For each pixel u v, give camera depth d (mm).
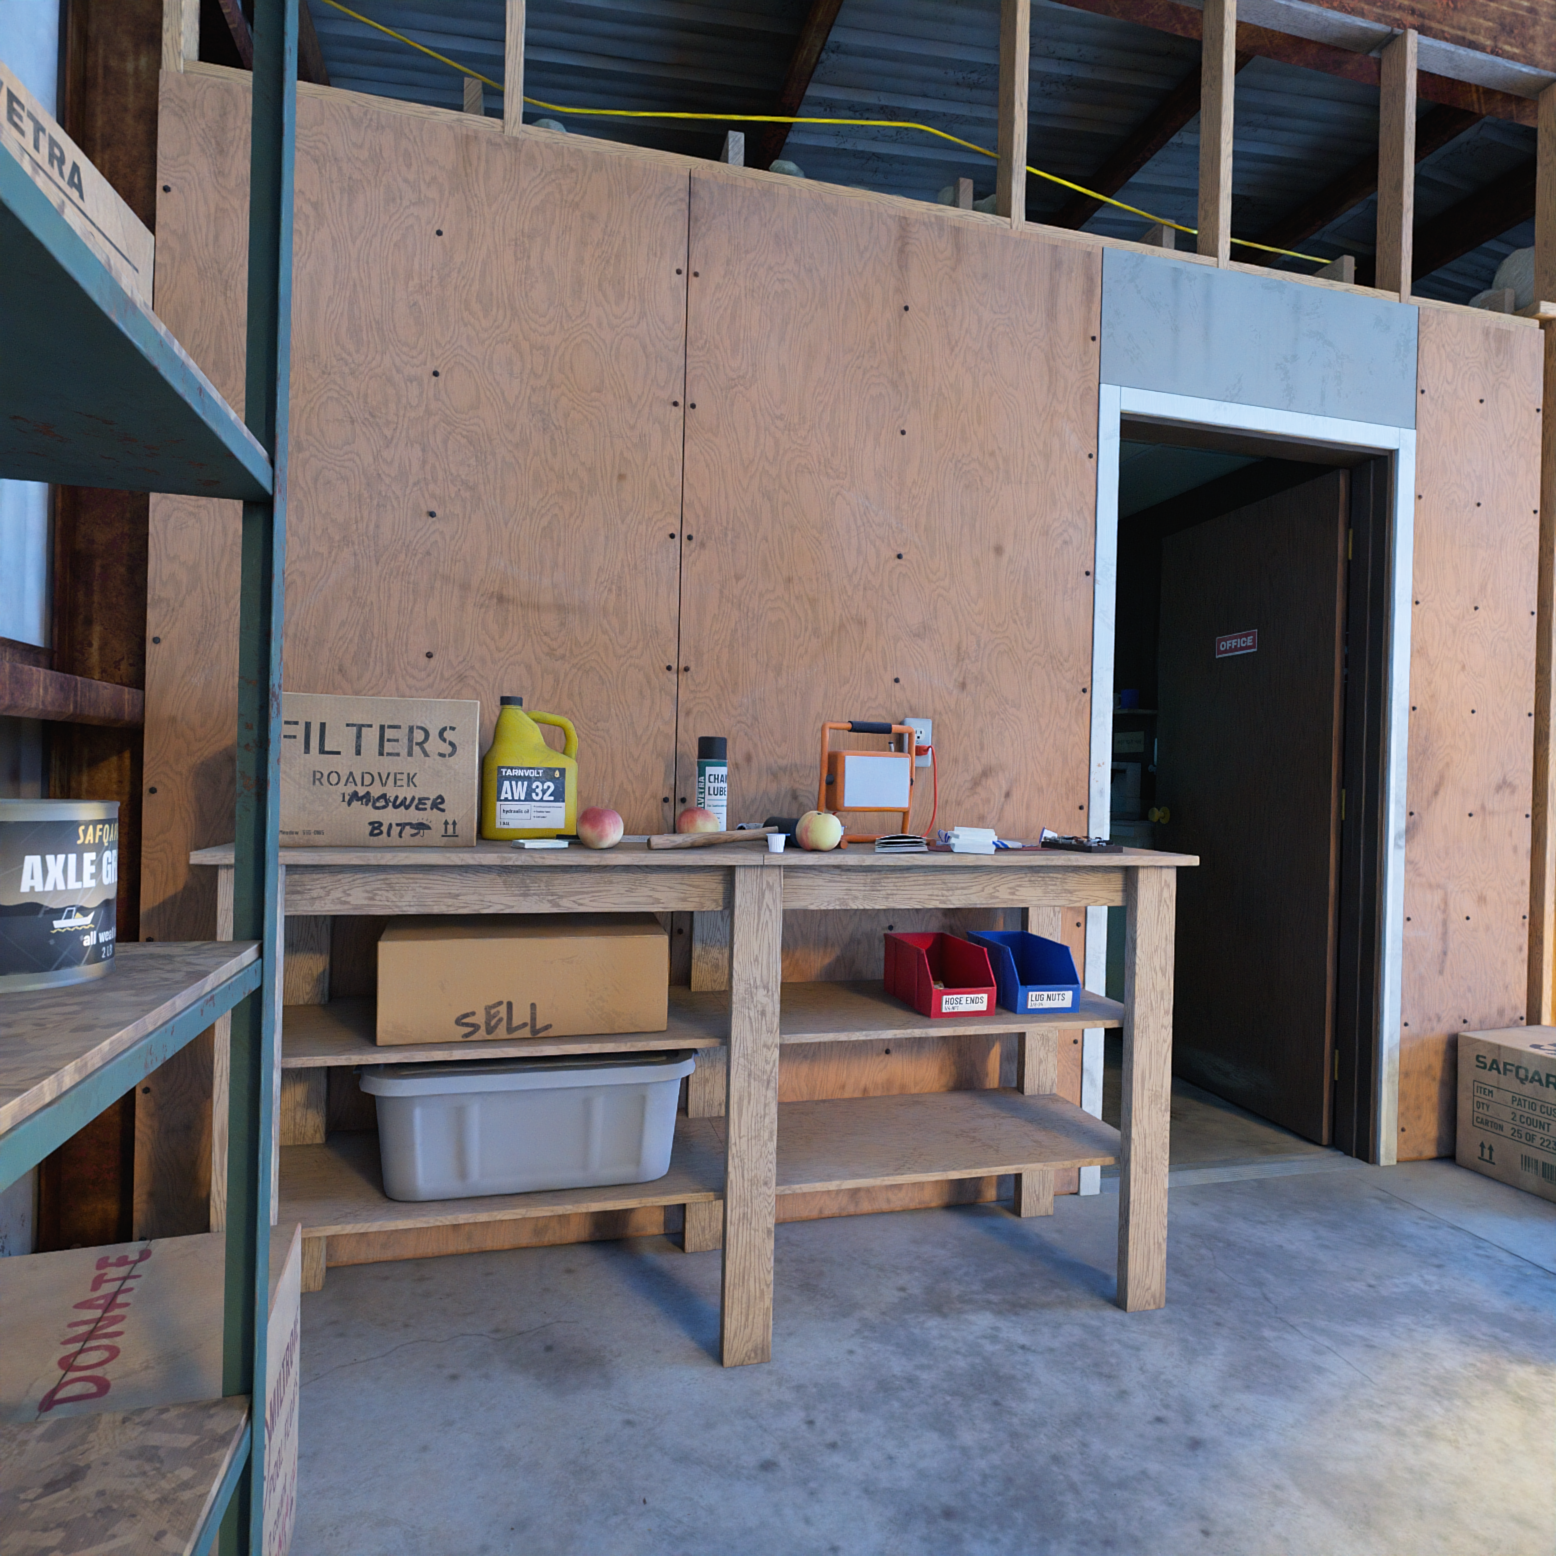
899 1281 2029
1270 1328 1886
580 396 2130
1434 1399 1677
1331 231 5271
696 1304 1921
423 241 2043
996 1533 1352
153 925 1924
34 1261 1218
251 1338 852
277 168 849
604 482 2145
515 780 1874
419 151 2039
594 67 3728
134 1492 729
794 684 2263
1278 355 2606
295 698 1601
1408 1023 2741
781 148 4258
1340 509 2837
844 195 2301
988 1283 2029
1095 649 2464
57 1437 786
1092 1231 2279
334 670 2005
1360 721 2782
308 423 1988
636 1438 1528
